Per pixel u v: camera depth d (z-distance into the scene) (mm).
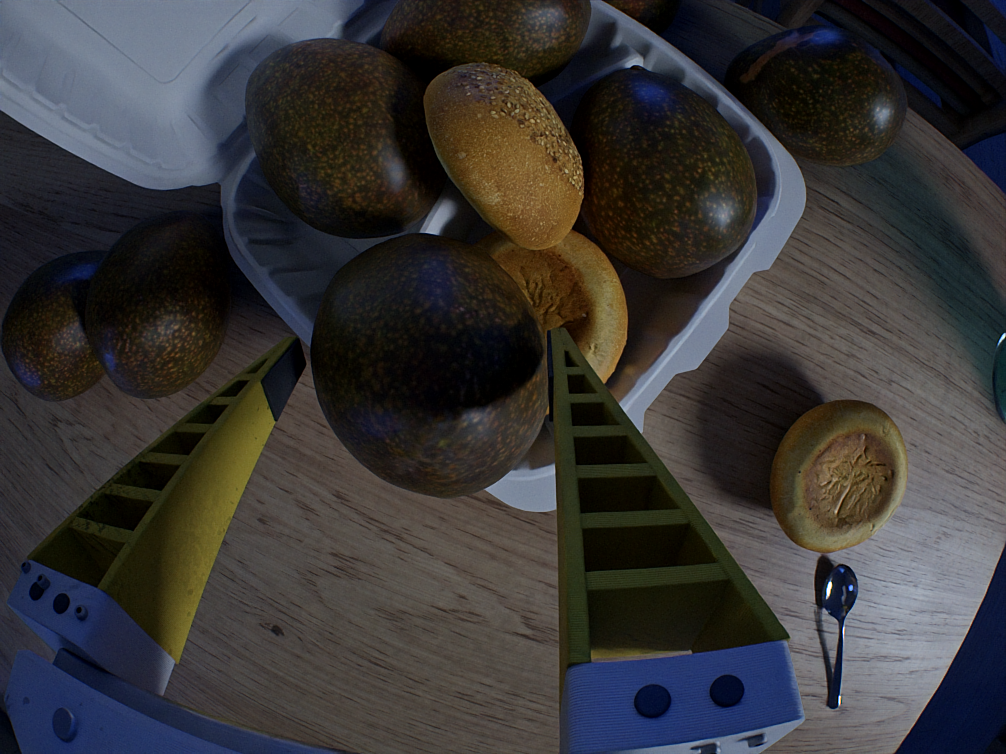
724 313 192
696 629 72
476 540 229
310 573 232
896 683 221
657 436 226
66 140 121
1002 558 930
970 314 218
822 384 223
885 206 220
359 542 231
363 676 232
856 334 222
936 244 219
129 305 158
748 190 158
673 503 79
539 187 145
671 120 150
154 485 96
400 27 165
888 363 221
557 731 228
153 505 79
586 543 77
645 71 171
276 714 234
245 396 114
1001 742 856
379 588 231
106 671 55
